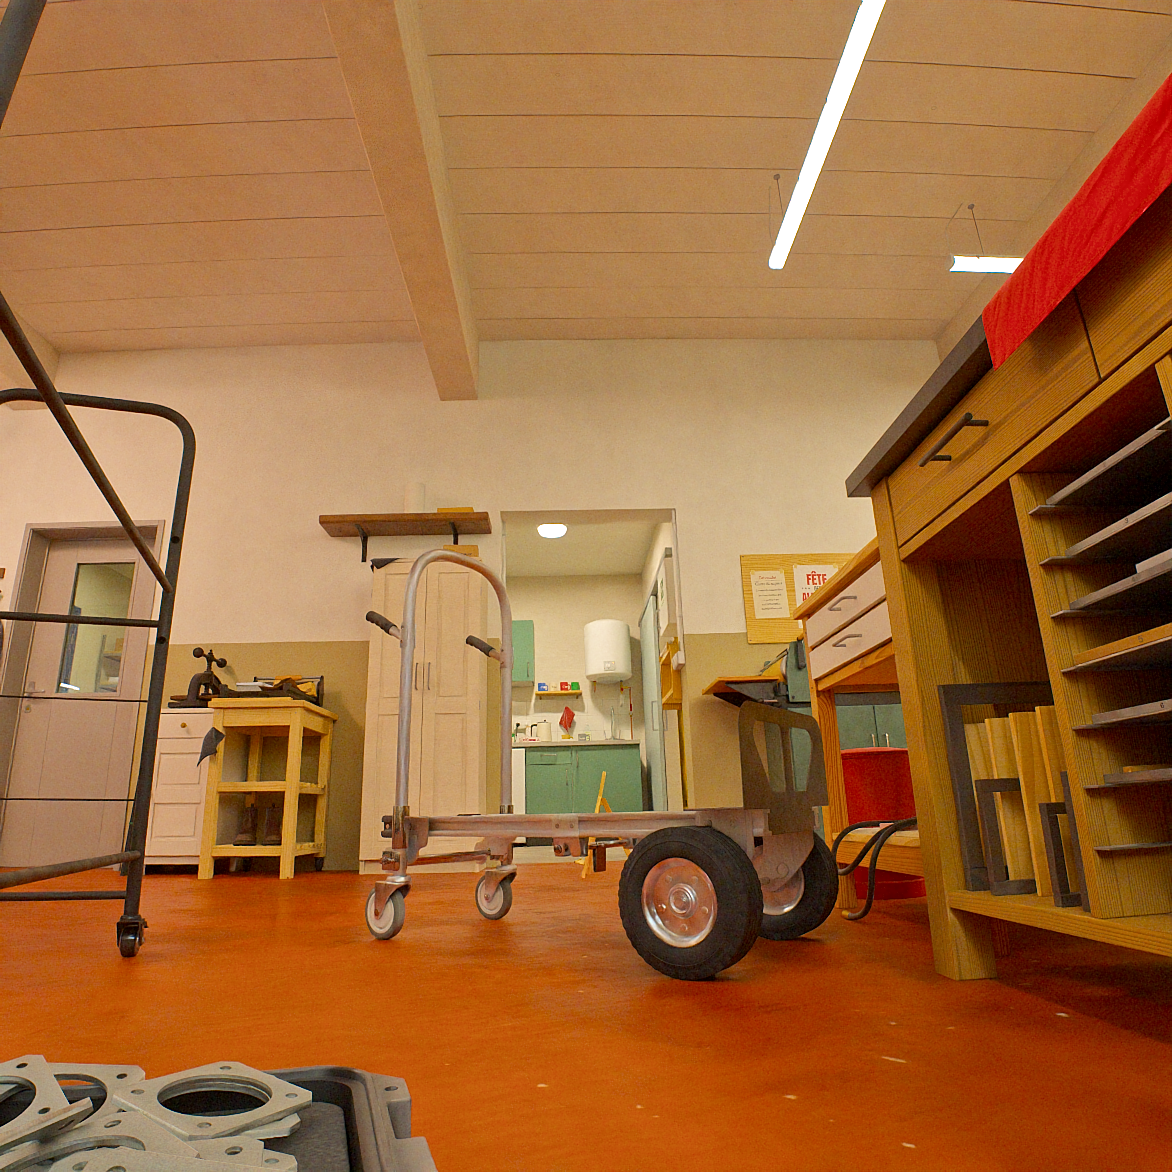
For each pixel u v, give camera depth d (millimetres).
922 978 1150
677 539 4620
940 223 4014
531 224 3982
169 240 3963
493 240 4088
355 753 4193
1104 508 936
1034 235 3933
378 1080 412
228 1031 959
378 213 3861
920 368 5025
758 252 4230
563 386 4908
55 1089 357
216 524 4570
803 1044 859
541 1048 882
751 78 3158
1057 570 931
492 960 1439
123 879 3406
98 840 4180
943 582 1347
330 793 4125
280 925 1942
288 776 3590
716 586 4533
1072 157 3556
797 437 4843
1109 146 3317
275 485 4655
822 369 4999
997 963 1219
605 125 3385
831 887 1530
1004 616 1331
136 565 4663
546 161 3575
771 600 4499
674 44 2997
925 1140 587
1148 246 717
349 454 4729
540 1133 638
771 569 4558
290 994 1171
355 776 4156
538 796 6522
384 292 4483
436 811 3764
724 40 2982
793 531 4650
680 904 1254
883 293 4603
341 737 4216
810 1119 645
